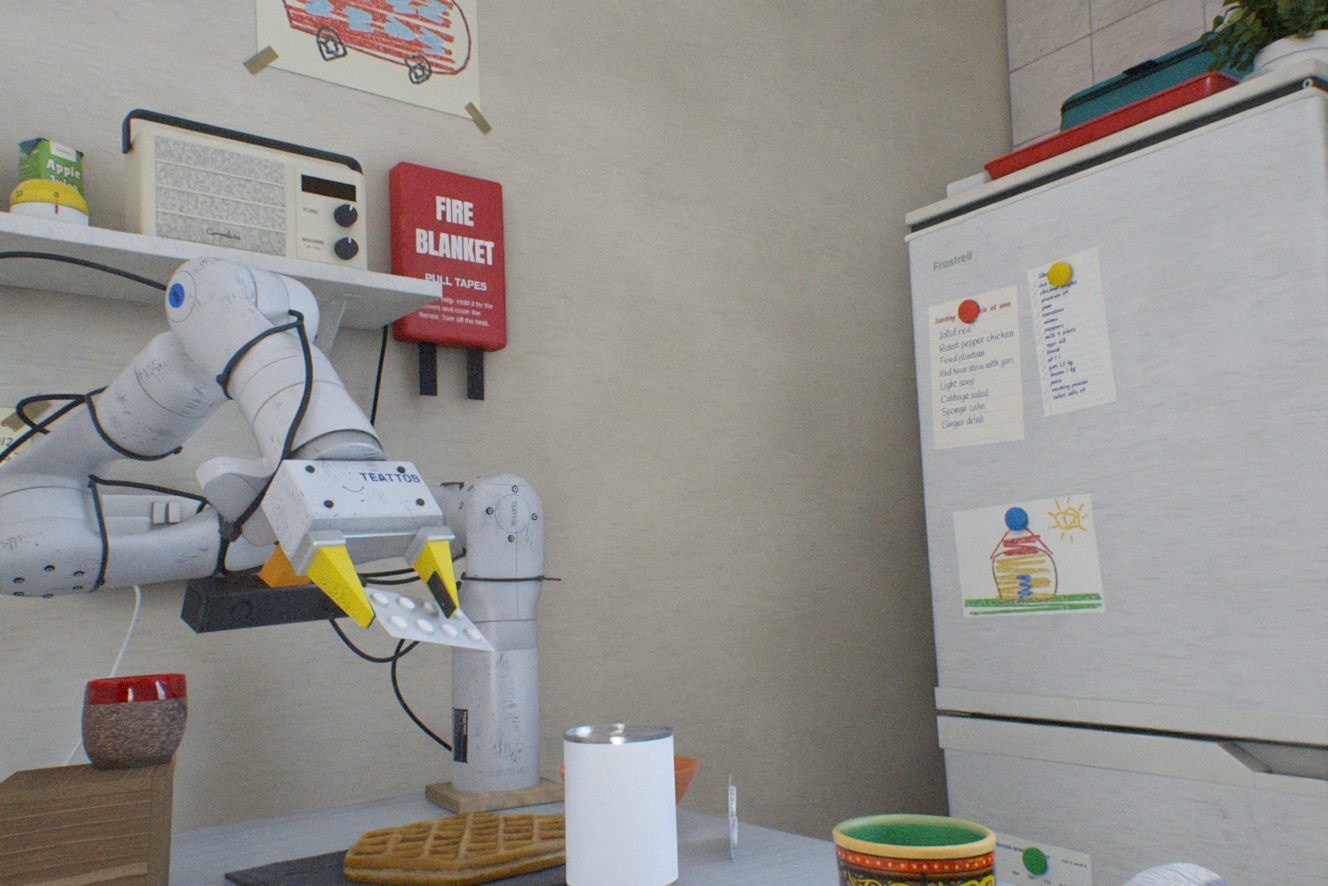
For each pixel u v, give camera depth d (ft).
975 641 5.177
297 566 2.333
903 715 6.394
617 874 2.579
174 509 4.102
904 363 6.766
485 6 5.299
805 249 6.378
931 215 5.496
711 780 5.540
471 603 3.918
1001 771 5.048
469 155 5.149
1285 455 4.177
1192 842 4.387
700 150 5.991
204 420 3.018
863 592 6.328
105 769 2.763
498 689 3.884
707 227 5.958
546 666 5.067
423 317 4.762
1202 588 4.382
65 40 4.223
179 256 3.734
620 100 5.708
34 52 4.160
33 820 2.517
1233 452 4.315
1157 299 4.569
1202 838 4.358
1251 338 4.286
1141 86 5.889
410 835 3.083
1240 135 4.363
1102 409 4.727
